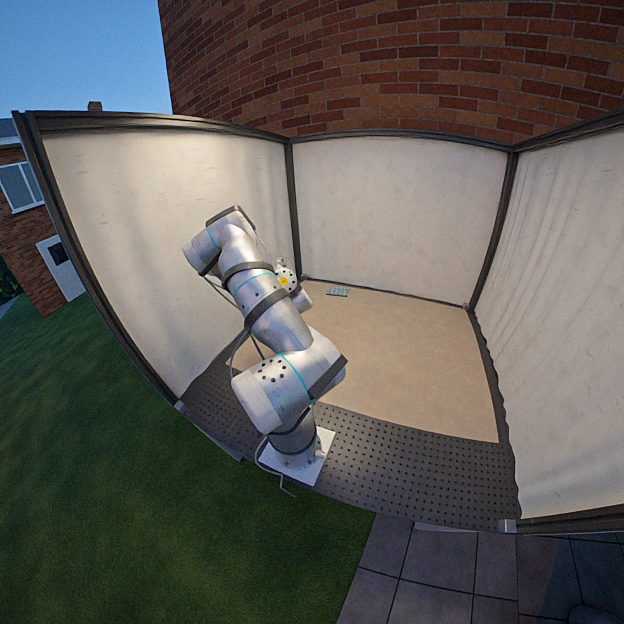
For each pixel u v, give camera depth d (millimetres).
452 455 493
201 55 763
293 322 372
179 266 670
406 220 1052
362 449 570
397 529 761
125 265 473
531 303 534
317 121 950
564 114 332
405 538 707
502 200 692
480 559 488
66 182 244
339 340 1001
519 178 560
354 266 1381
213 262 466
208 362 904
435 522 343
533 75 310
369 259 1309
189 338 774
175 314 690
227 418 683
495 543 524
